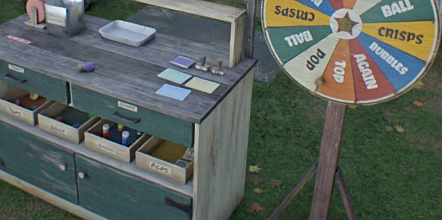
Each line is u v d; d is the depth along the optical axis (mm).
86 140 2667
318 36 2185
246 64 2635
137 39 2866
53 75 2511
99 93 2422
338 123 2317
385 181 3154
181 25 5299
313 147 3477
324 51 2192
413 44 2009
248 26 2636
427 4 1939
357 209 2934
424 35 1978
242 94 2648
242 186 2965
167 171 2467
